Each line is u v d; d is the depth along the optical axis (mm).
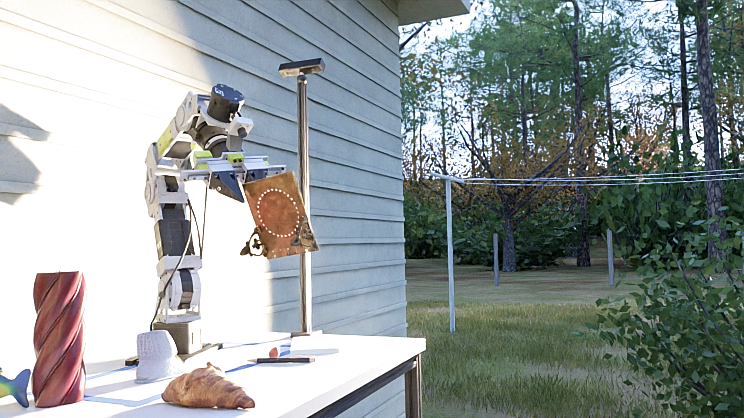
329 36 2534
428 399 4080
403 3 3348
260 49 2043
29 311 1217
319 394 928
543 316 8177
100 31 1416
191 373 866
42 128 1263
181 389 861
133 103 1492
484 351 5718
